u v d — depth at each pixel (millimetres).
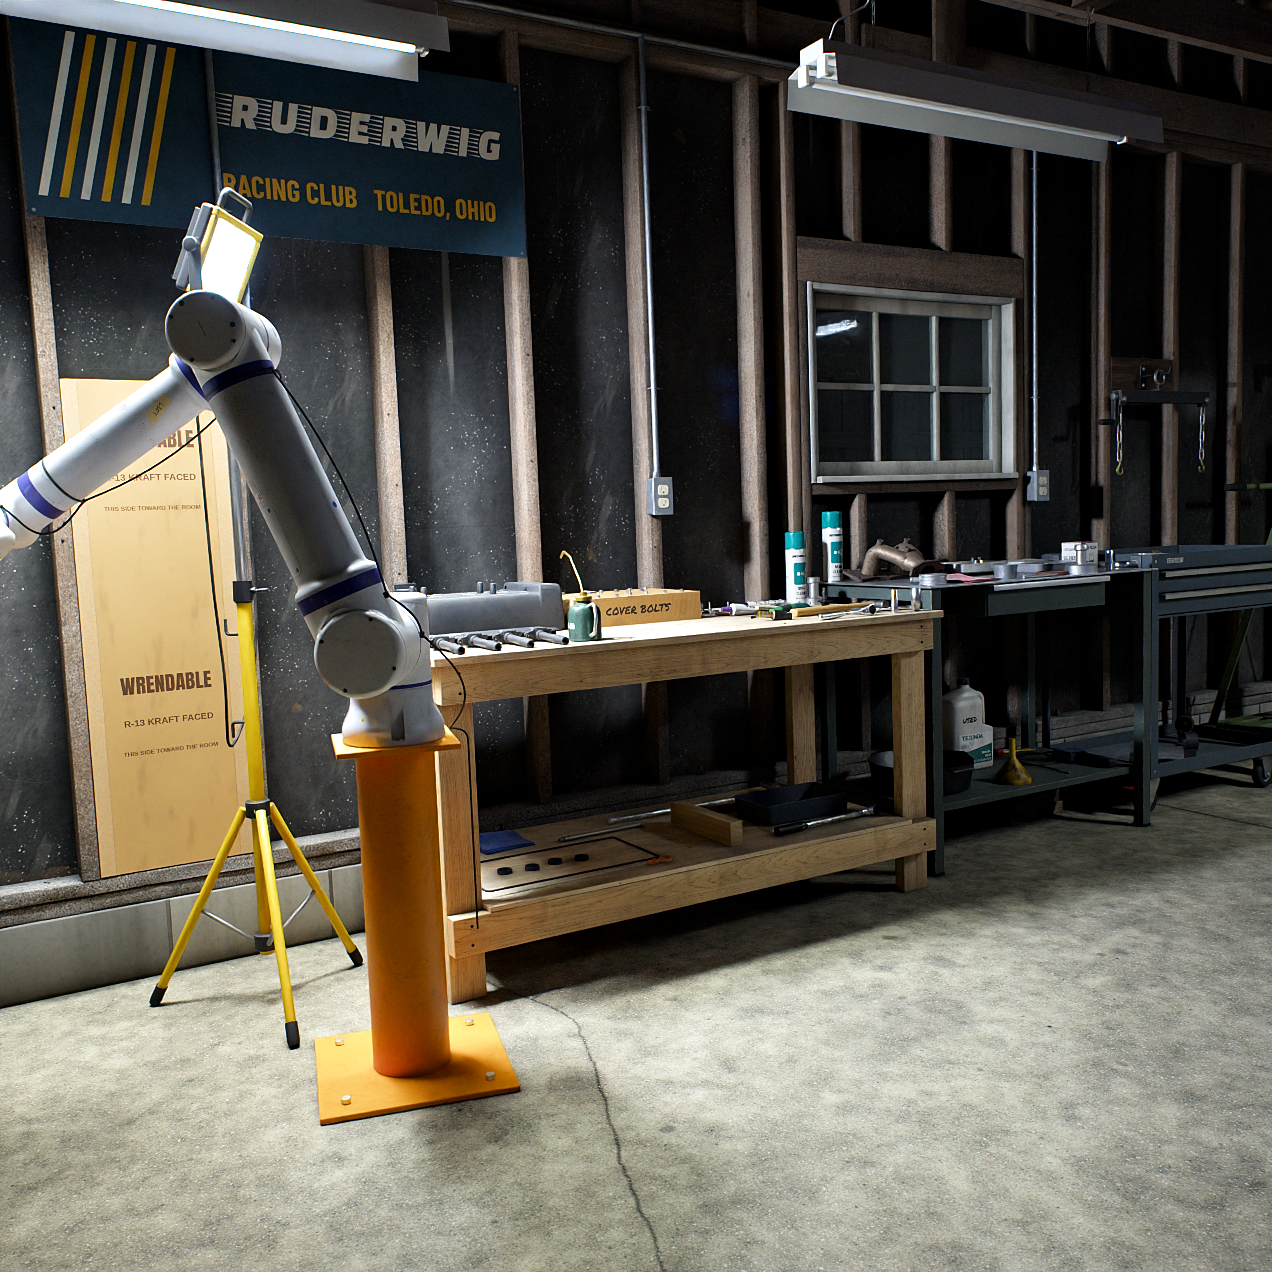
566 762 3670
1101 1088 2267
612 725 3742
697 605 3394
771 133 3863
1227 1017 2558
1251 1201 1893
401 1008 2371
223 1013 2774
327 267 3209
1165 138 4711
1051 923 3161
